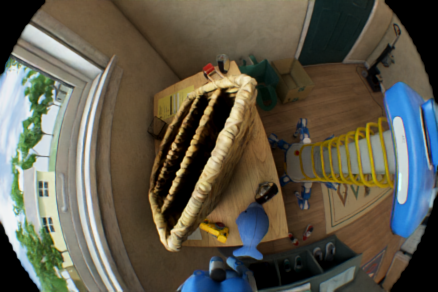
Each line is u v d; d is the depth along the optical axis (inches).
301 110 40.44
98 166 9.53
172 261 14.60
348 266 11.46
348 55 28.60
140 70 20.02
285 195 37.54
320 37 24.83
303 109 40.22
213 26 24.02
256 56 37.03
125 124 15.14
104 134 11.02
